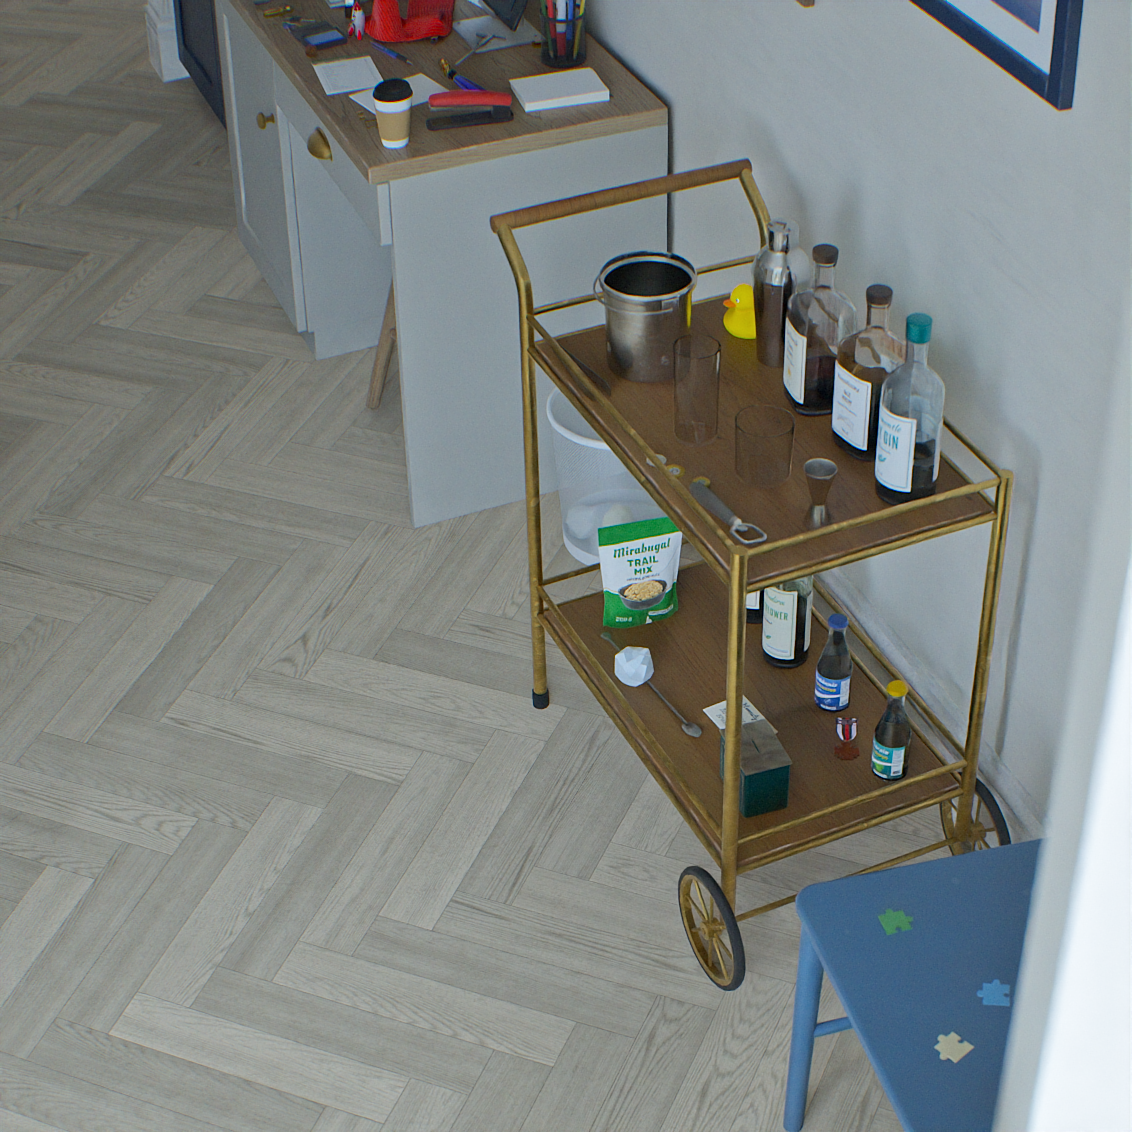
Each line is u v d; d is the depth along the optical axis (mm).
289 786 3580
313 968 3302
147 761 3619
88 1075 3144
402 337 3790
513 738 3669
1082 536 2951
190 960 3308
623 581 3496
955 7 2788
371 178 3552
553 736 3674
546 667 3798
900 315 3232
